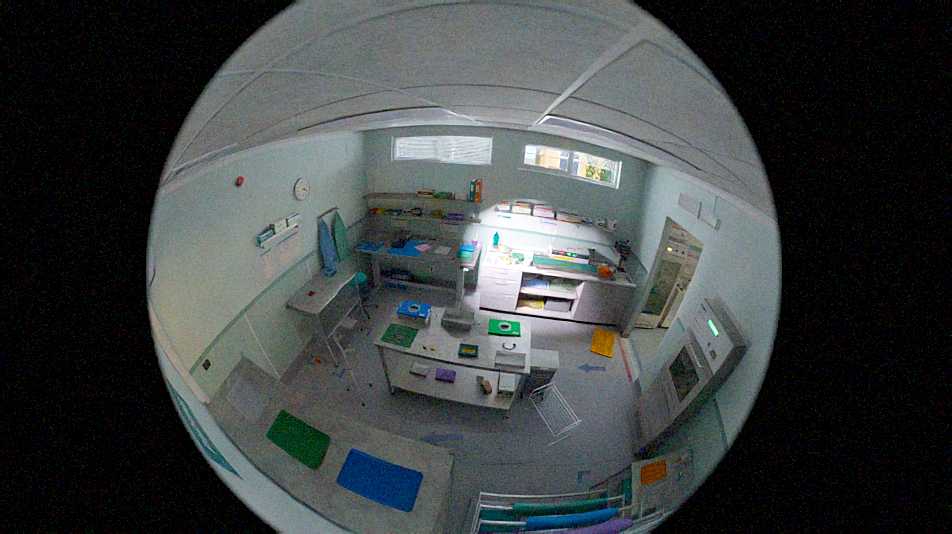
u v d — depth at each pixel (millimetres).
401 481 615
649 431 1627
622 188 3198
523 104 976
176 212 776
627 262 3686
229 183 1381
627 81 306
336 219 3275
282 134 1395
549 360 2462
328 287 2766
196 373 997
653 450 1590
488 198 3774
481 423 2370
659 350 2293
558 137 3092
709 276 1525
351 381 2692
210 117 253
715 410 919
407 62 413
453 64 446
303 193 2527
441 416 2429
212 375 1226
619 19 105
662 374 1783
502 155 3409
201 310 1199
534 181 3500
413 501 539
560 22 171
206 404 528
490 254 3797
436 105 1215
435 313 2600
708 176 1046
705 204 1564
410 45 307
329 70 358
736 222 1056
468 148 3462
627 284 3266
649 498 715
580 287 3586
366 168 3873
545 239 3900
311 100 609
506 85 637
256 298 2005
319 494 474
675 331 2036
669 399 1507
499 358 2103
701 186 1568
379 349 2226
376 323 3663
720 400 910
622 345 3348
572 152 3213
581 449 1975
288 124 999
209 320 1302
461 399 2437
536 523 647
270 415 703
